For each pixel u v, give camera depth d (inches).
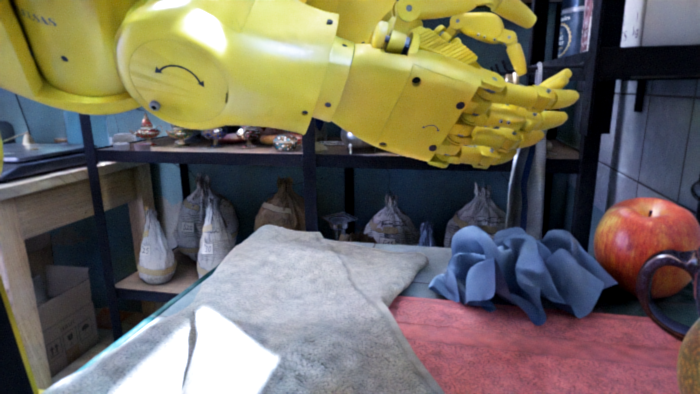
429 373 10.38
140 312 69.13
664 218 13.52
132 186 59.44
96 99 11.03
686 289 15.14
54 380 51.44
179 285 49.67
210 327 10.57
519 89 11.78
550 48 48.30
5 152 47.16
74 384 9.30
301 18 10.70
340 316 12.36
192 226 52.96
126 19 9.26
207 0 9.72
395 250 19.12
